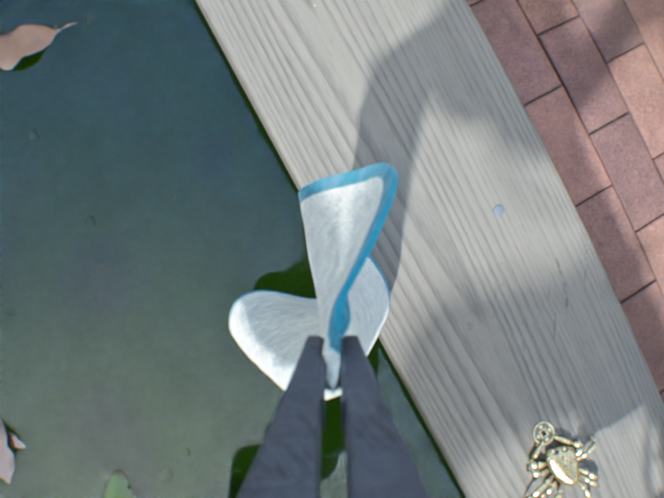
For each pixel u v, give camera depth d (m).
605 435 0.367
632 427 0.369
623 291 0.950
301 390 0.124
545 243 0.361
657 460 0.371
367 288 0.255
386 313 0.303
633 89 0.946
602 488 0.368
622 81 0.944
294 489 0.100
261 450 0.109
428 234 0.355
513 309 0.360
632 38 0.943
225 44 0.344
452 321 0.357
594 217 0.943
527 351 0.362
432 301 0.356
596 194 0.947
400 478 0.102
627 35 0.942
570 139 0.938
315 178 0.349
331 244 0.166
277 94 0.347
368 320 0.228
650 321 0.956
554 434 0.363
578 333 0.364
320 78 0.348
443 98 0.354
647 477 0.371
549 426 0.362
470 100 0.356
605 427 0.367
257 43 0.345
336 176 0.179
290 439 0.111
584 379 0.365
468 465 0.360
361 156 0.351
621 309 0.367
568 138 0.937
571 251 0.363
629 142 0.947
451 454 0.359
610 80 0.942
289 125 0.347
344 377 0.129
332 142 0.350
